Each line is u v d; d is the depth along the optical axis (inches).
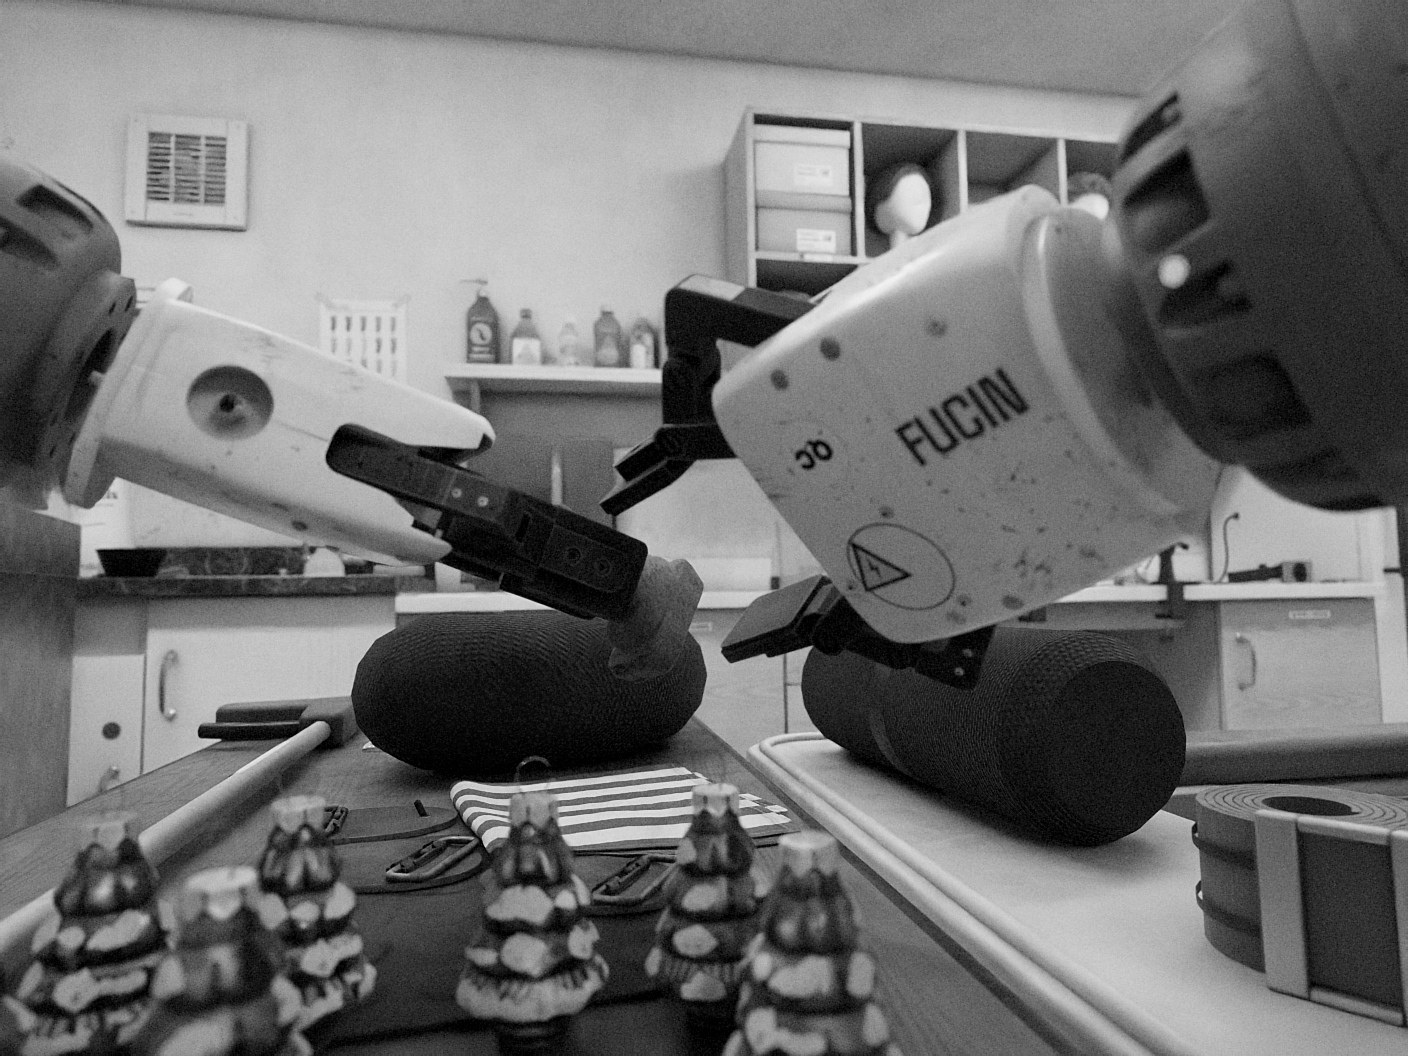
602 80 97.63
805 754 27.68
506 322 93.73
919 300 7.79
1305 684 81.47
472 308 89.65
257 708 27.65
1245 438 6.14
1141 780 16.79
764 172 88.83
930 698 19.64
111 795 19.98
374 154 92.70
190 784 21.05
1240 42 5.80
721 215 98.81
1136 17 93.75
